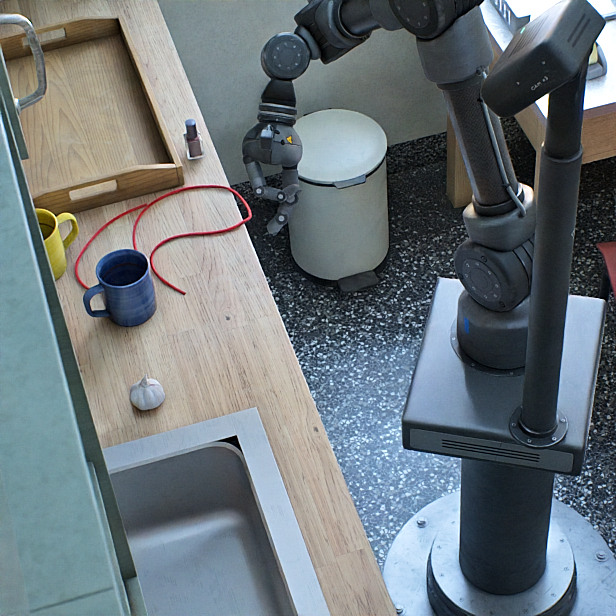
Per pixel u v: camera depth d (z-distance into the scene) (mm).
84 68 2745
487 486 2579
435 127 3775
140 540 2241
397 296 3557
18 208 638
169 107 2669
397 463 3225
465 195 3724
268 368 2240
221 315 2319
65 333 1081
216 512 2260
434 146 3822
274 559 2031
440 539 2921
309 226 3458
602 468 3183
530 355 2120
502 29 3036
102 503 1166
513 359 2321
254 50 3428
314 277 3583
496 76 1729
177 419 2185
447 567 2877
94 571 512
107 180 2466
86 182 2456
